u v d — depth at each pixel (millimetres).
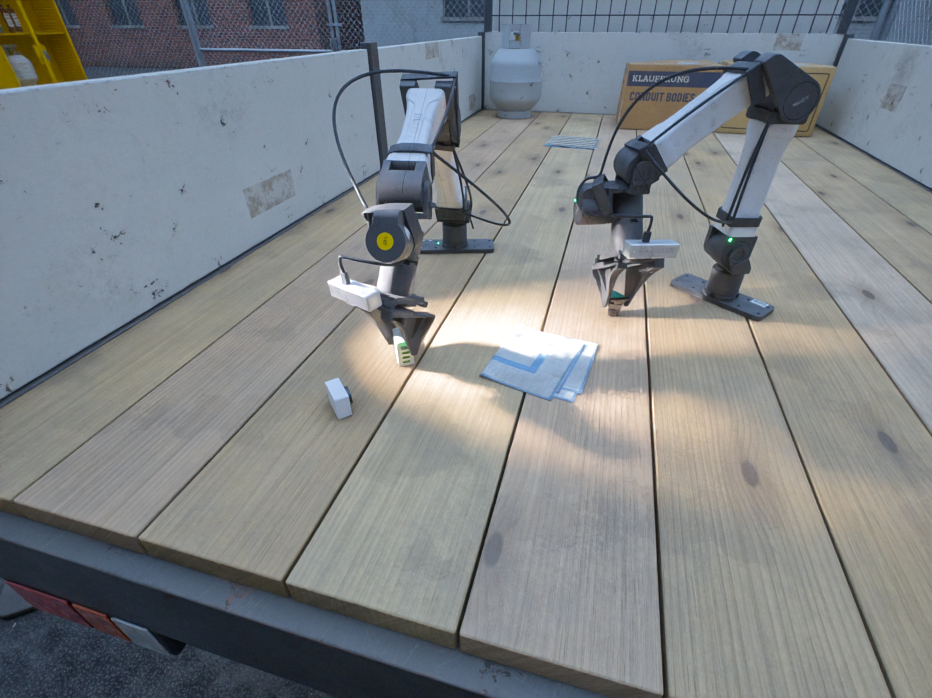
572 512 560
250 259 1151
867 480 598
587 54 2738
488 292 1010
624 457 630
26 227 715
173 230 965
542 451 639
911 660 430
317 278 1064
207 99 995
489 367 780
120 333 883
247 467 616
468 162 1923
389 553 517
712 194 1571
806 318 921
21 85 5801
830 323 906
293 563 511
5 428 676
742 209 850
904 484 593
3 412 704
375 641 480
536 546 524
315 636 484
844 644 441
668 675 421
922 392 739
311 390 743
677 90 2351
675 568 502
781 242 1234
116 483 595
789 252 1181
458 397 730
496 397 730
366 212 679
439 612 466
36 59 6090
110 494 581
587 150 2098
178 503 570
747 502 571
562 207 1465
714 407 710
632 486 591
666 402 719
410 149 700
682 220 1368
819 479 599
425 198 685
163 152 916
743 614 463
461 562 508
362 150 1654
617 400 724
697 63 2394
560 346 835
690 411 703
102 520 551
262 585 512
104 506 567
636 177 782
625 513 559
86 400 726
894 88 1912
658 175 789
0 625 1283
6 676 1184
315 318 922
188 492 583
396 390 743
